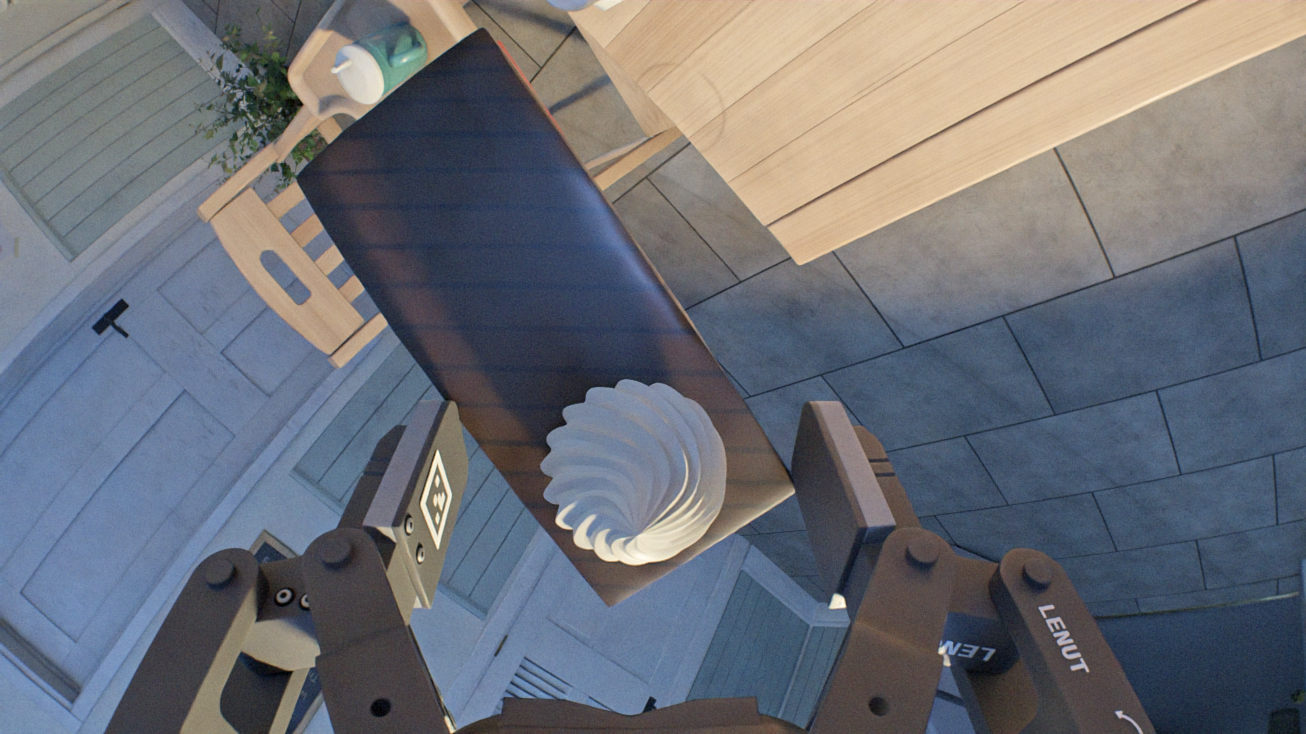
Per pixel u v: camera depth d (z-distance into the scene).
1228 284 1.000
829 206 0.407
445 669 1.884
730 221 1.573
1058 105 0.282
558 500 0.114
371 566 0.080
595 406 0.110
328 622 0.071
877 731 0.056
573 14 0.377
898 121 0.339
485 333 0.119
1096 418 1.448
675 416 0.109
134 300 1.660
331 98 0.760
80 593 1.349
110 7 1.544
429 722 0.056
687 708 0.066
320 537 0.083
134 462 1.568
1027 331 1.379
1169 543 1.618
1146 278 1.112
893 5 0.289
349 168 0.112
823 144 0.374
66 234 1.418
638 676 2.354
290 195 0.981
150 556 1.519
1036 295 1.297
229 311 1.873
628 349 0.121
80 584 1.357
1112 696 0.059
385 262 0.116
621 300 0.119
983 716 0.078
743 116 0.385
